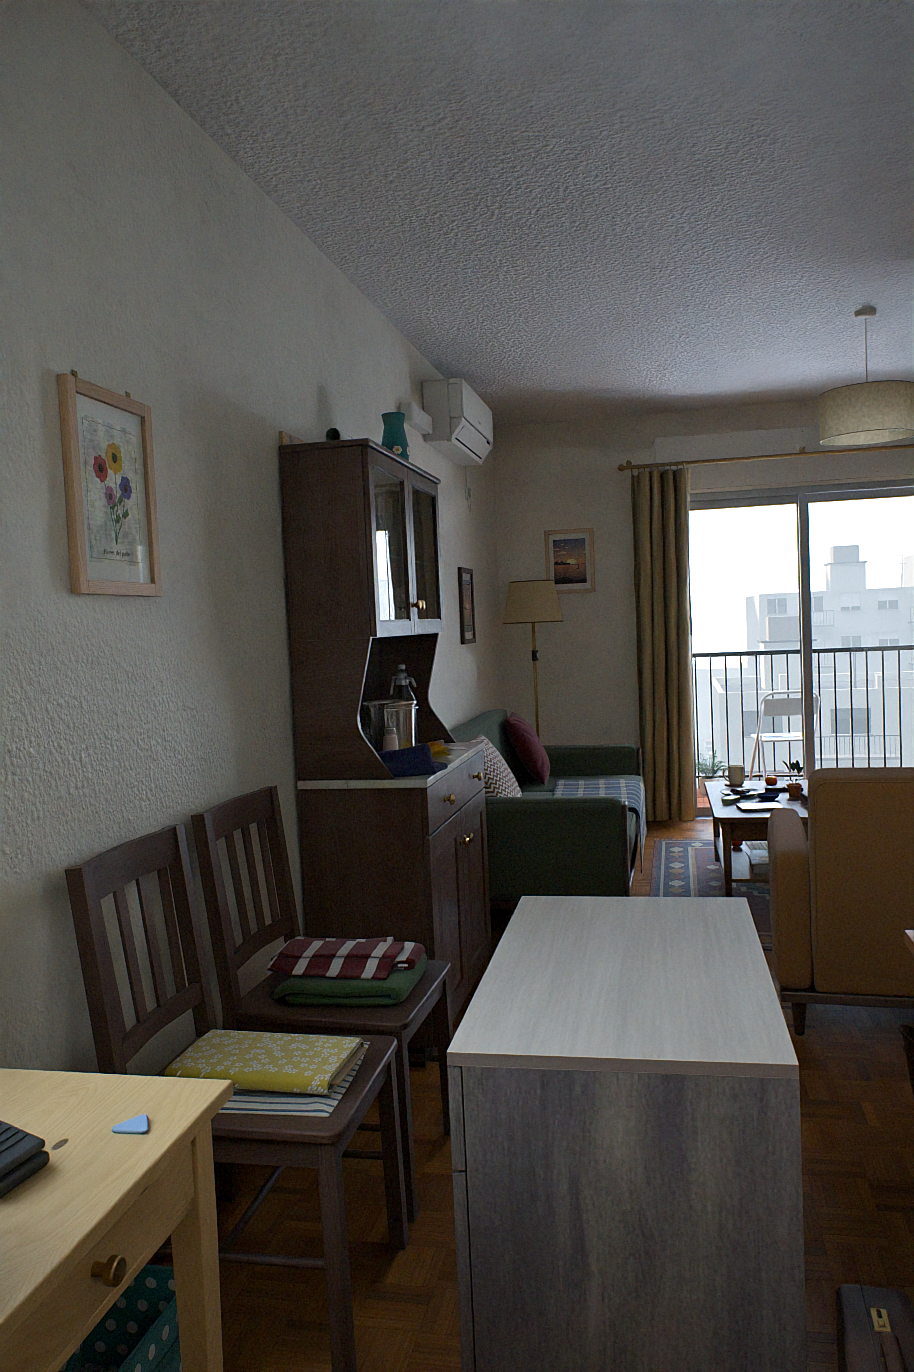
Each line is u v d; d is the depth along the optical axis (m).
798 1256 1.402
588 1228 1.455
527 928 2.055
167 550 2.353
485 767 4.470
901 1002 3.050
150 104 2.342
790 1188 1.398
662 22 2.226
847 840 2.991
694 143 2.805
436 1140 2.636
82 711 1.997
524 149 2.795
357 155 2.787
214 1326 1.326
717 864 5.375
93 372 2.073
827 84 2.521
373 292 3.928
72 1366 1.791
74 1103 1.299
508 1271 1.481
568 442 6.634
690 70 2.428
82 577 1.972
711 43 2.317
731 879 4.561
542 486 6.687
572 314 4.325
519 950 1.919
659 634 6.375
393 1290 2.046
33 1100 1.313
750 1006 1.597
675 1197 1.428
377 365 4.111
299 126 2.613
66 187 2.000
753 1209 1.409
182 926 2.215
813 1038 3.157
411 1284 2.062
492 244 3.485
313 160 2.805
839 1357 1.499
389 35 2.229
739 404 6.351
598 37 2.273
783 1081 1.390
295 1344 1.903
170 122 2.435
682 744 6.394
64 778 1.931
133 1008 2.145
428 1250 2.172
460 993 3.347
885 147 2.881
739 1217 1.413
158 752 2.283
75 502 1.957
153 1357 1.612
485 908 3.831
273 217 3.062
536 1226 1.469
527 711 6.803
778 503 6.468
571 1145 1.452
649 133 2.735
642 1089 1.427
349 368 3.747
